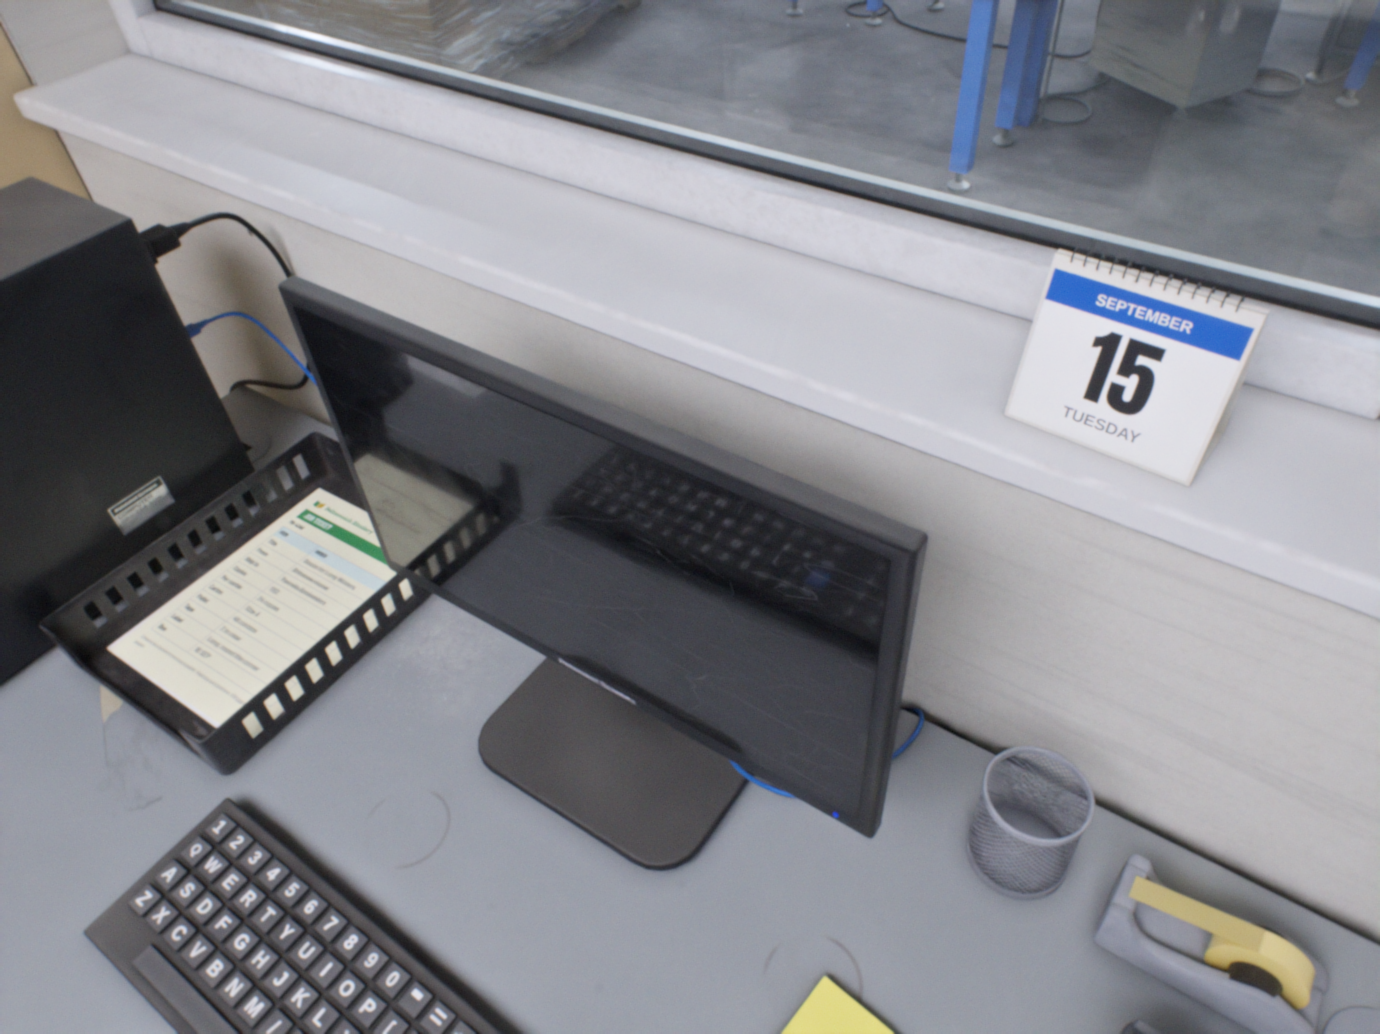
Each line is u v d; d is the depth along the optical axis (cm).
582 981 78.2
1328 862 79.7
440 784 91.1
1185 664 75.5
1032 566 78.2
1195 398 63.4
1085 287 65.0
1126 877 76.5
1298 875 82.5
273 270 118.5
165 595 108.5
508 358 101.9
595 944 80.2
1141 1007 75.2
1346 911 81.9
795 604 60.5
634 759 90.1
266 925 80.5
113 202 131.6
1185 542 65.2
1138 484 66.2
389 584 100.4
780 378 77.1
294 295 72.7
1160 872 82.3
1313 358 69.0
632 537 66.5
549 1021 76.3
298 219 102.9
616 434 60.4
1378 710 68.4
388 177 102.9
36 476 95.9
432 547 86.0
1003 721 92.1
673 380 89.2
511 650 101.6
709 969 78.4
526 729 92.9
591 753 90.8
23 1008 79.0
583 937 80.6
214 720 96.6
